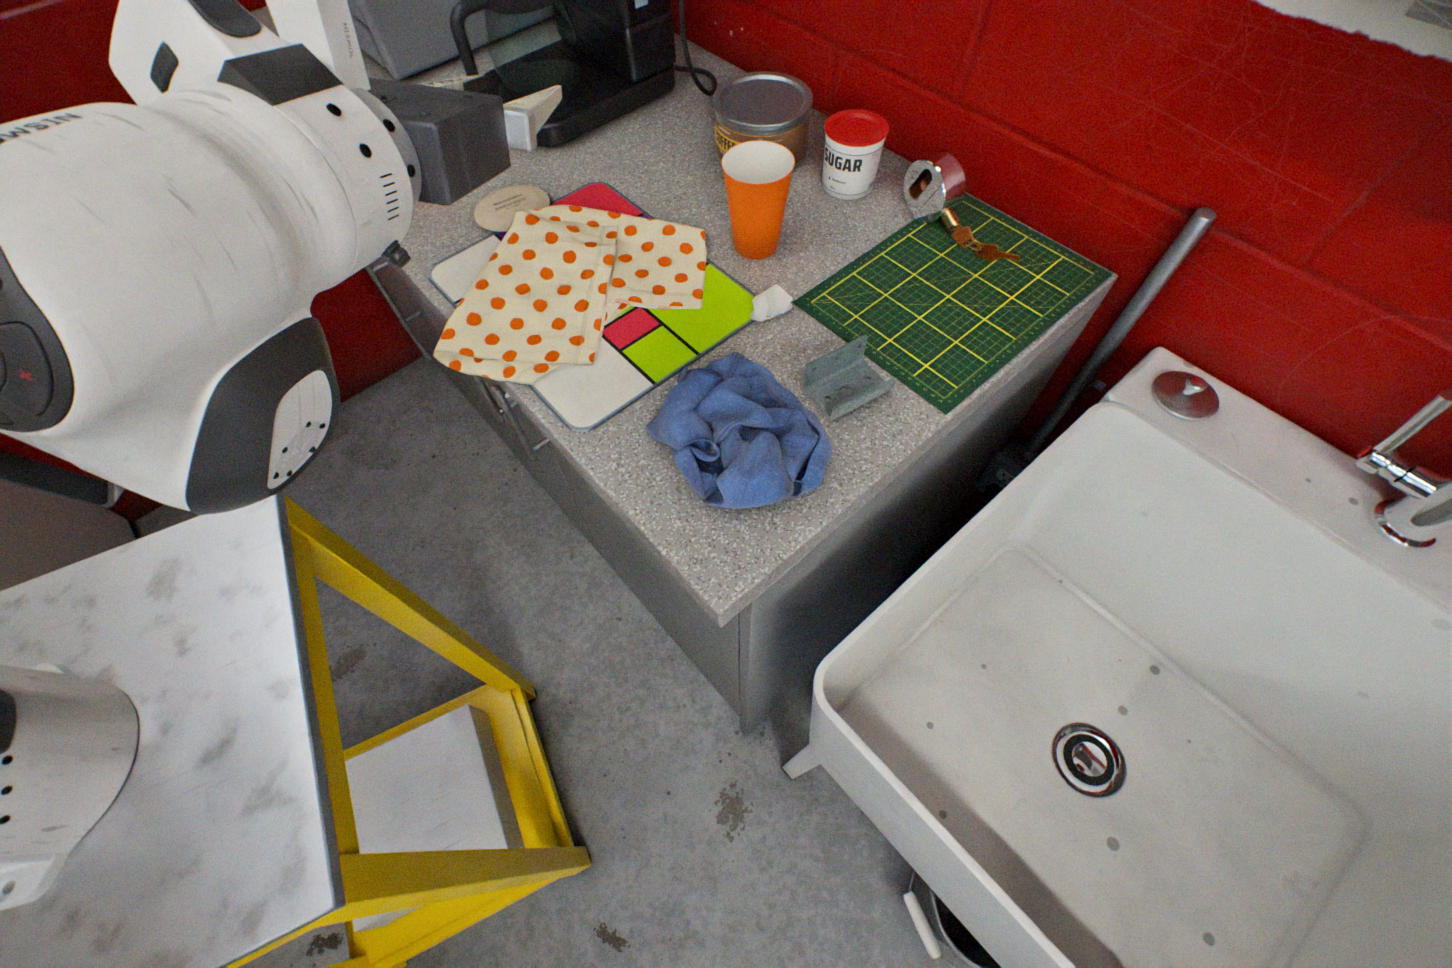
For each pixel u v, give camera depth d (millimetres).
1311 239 575
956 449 766
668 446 629
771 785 1286
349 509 1658
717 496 586
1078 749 797
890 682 851
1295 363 645
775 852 1226
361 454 1747
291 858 458
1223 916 708
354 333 1727
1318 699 710
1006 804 772
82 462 264
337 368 1762
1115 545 808
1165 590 788
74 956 433
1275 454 655
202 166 215
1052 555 907
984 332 687
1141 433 693
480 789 1075
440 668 1434
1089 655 859
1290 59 516
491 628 1478
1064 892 724
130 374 202
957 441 736
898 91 806
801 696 1373
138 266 194
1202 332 697
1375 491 629
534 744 1215
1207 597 747
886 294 722
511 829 1085
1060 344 766
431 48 993
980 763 796
